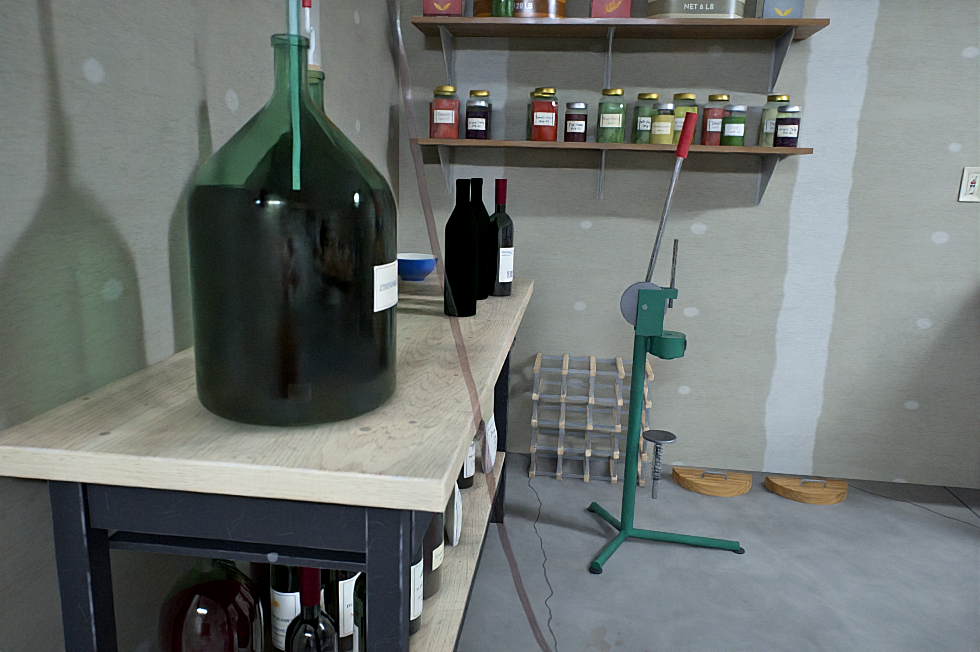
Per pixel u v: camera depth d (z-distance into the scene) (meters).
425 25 2.400
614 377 2.784
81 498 0.892
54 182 0.946
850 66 2.457
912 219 2.534
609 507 2.452
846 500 2.566
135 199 1.118
